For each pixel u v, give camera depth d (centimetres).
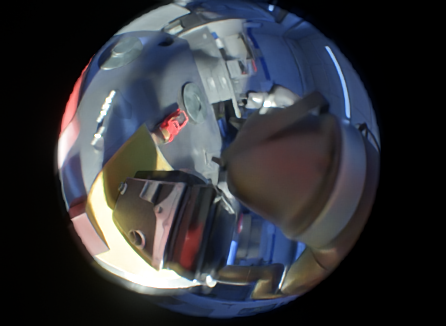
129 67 8.2
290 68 113.9
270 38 76.2
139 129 14.6
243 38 95.9
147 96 15.5
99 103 5.2
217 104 175.1
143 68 12.0
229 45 115.1
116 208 7.3
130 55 6.0
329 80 51.1
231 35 94.6
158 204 6.6
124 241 6.6
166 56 17.2
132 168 13.0
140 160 14.8
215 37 76.8
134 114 13.3
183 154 26.9
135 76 10.9
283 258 130.0
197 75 35.4
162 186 7.8
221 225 6.7
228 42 109.8
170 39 13.0
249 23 39.0
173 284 7.8
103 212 5.5
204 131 39.3
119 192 9.4
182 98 27.0
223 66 102.3
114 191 8.9
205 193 6.7
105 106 6.3
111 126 9.0
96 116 5.4
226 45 115.2
